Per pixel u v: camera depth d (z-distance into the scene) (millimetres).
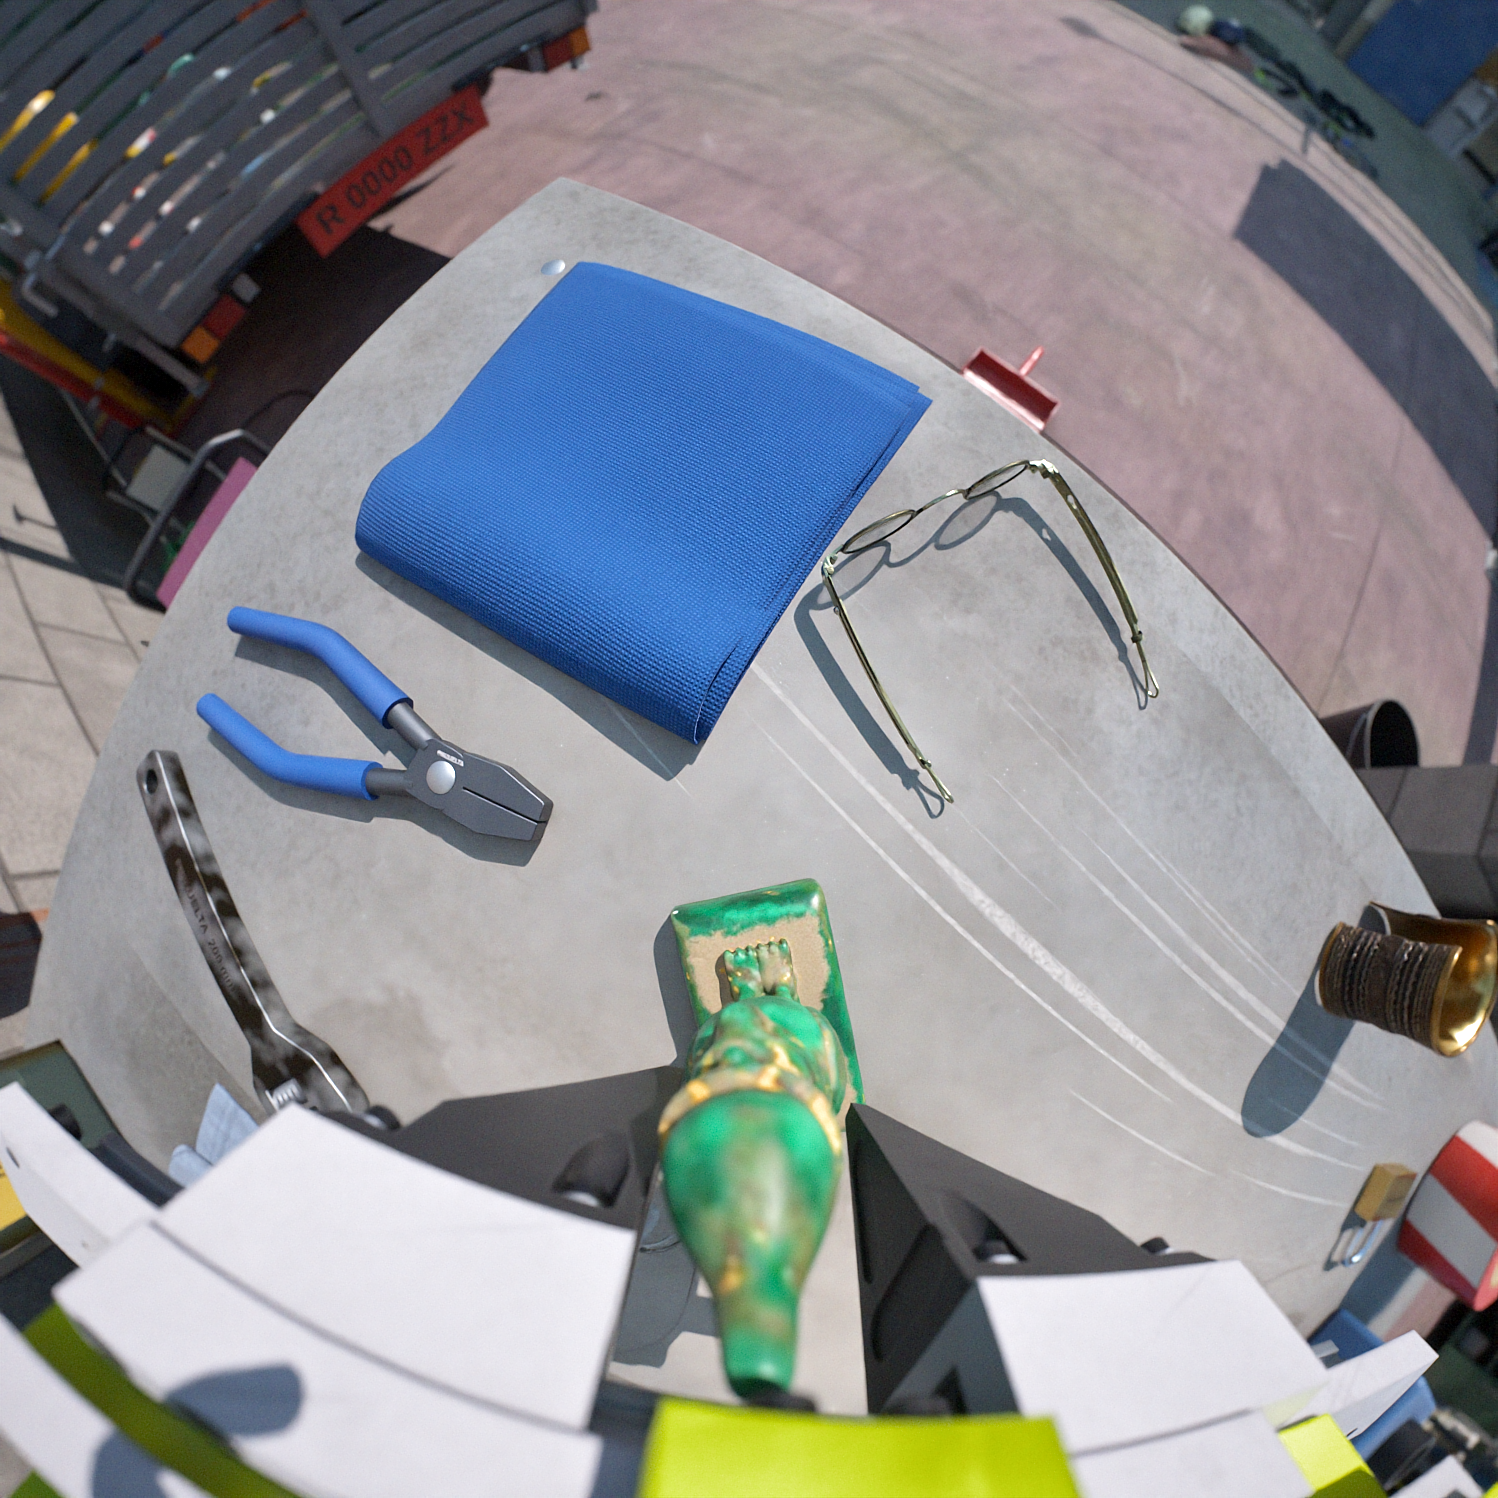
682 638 159
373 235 1079
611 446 175
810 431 174
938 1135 180
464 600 168
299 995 176
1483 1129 171
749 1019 76
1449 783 597
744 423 174
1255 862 183
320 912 176
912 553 182
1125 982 182
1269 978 183
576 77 1100
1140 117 1143
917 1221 62
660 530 174
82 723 466
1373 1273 184
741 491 174
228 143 385
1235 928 183
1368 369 1141
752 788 180
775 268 183
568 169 1093
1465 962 139
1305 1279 182
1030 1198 68
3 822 289
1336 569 1119
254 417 1067
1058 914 181
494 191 1088
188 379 725
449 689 179
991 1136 180
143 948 174
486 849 178
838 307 183
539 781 179
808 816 180
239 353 1067
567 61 701
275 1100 163
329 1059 169
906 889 181
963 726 182
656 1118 78
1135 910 182
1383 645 1120
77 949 172
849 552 176
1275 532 1114
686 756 180
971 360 1063
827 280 1099
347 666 165
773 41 1116
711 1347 177
